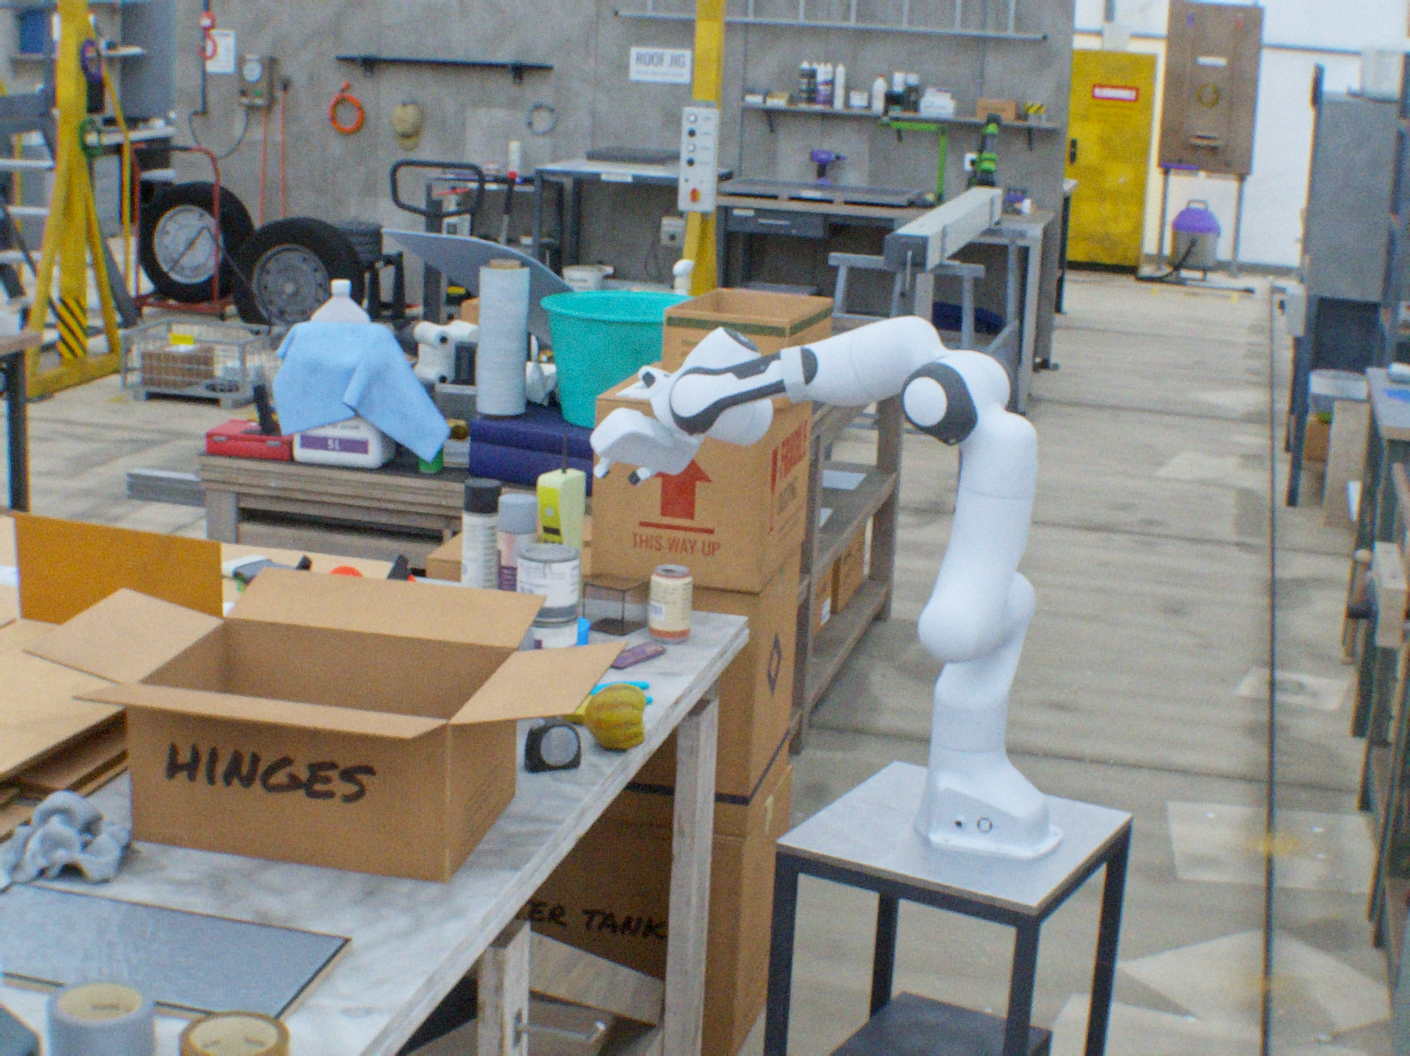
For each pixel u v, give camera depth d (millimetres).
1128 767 5553
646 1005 3527
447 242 4299
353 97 12168
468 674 2736
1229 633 6801
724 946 3847
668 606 3413
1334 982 4326
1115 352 12279
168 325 9965
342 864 2500
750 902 3900
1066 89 11190
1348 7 15807
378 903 2419
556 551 3213
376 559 4404
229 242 11824
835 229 11163
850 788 5326
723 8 8782
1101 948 3368
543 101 11895
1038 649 6543
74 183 9642
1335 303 9643
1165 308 14245
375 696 2767
